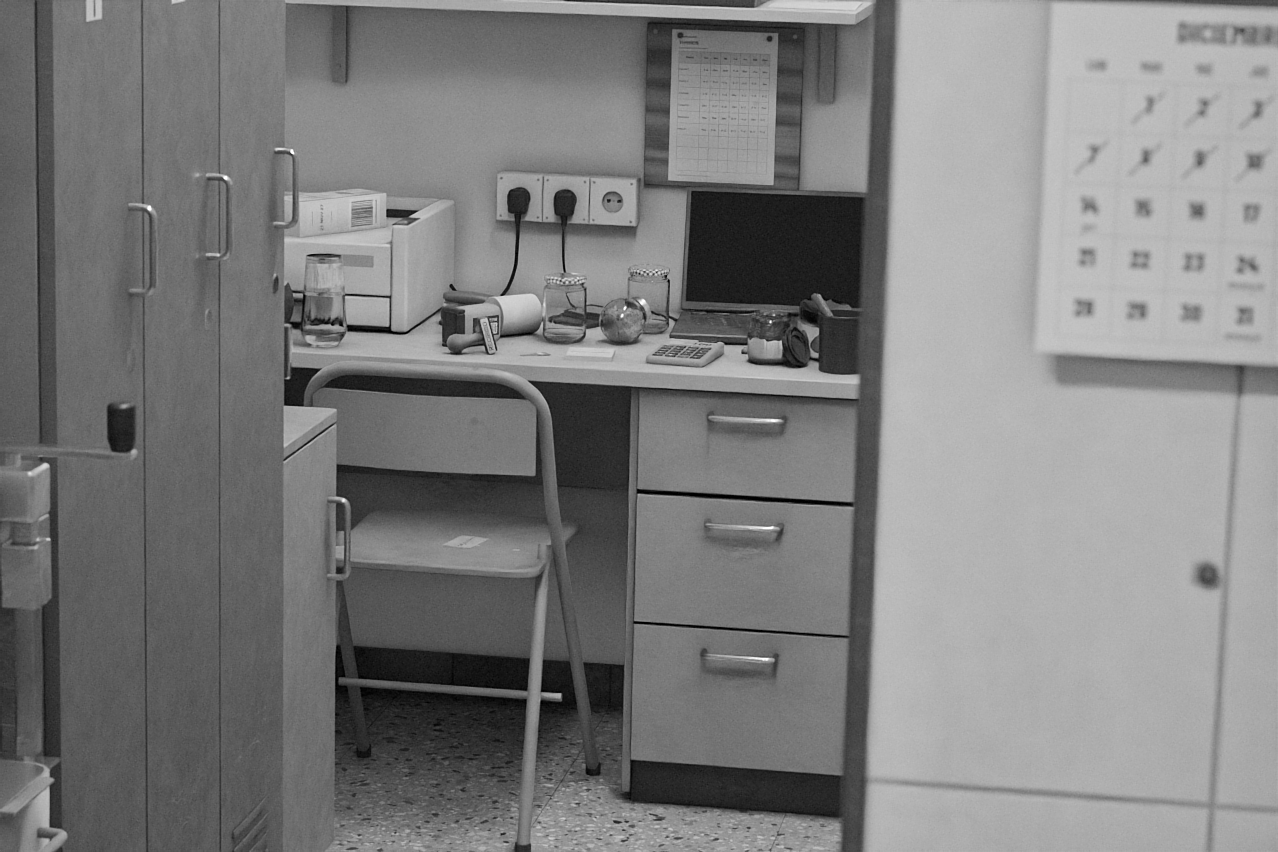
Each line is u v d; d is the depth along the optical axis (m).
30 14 3.417
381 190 5.891
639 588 5.343
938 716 1.634
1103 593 1.607
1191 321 1.562
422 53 5.828
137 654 3.828
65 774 3.598
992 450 1.603
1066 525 1.604
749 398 5.248
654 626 5.351
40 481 3.318
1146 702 1.614
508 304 5.510
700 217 5.740
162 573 3.906
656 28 5.728
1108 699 1.617
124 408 3.280
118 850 3.799
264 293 4.272
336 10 5.830
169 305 3.872
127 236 3.702
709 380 5.233
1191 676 1.607
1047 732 1.626
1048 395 1.593
